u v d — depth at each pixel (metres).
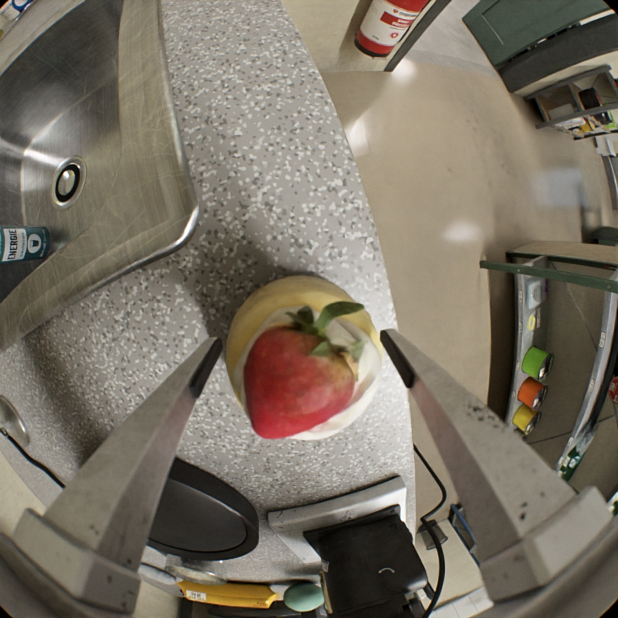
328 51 0.668
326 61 0.741
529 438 1.167
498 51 0.701
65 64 0.102
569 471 0.622
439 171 1.008
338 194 0.125
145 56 0.082
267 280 0.131
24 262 0.220
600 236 1.128
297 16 0.434
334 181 0.123
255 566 0.208
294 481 0.167
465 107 0.931
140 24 0.069
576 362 0.770
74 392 0.129
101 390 0.131
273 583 0.233
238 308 0.132
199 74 0.096
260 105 0.108
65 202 0.231
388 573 0.112
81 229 0.246
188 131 0.106
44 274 0.106
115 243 0.112
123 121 0.095
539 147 1.028
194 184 0.114
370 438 0.165
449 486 1.606
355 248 0.133
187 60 0.092
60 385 0.126
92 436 0.138
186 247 0.121
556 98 0.762
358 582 0.108
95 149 0.222
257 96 0.106
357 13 0.434
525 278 0.868
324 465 0.166
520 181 1.069
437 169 1.004
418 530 1.782
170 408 0.056
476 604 0.655
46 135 0.188
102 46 0.120
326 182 0.123
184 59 0.091
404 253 1.078
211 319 0.131
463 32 0.764
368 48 0.544
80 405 0.131
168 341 0.131
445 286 1.143
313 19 0.459
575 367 0.778
